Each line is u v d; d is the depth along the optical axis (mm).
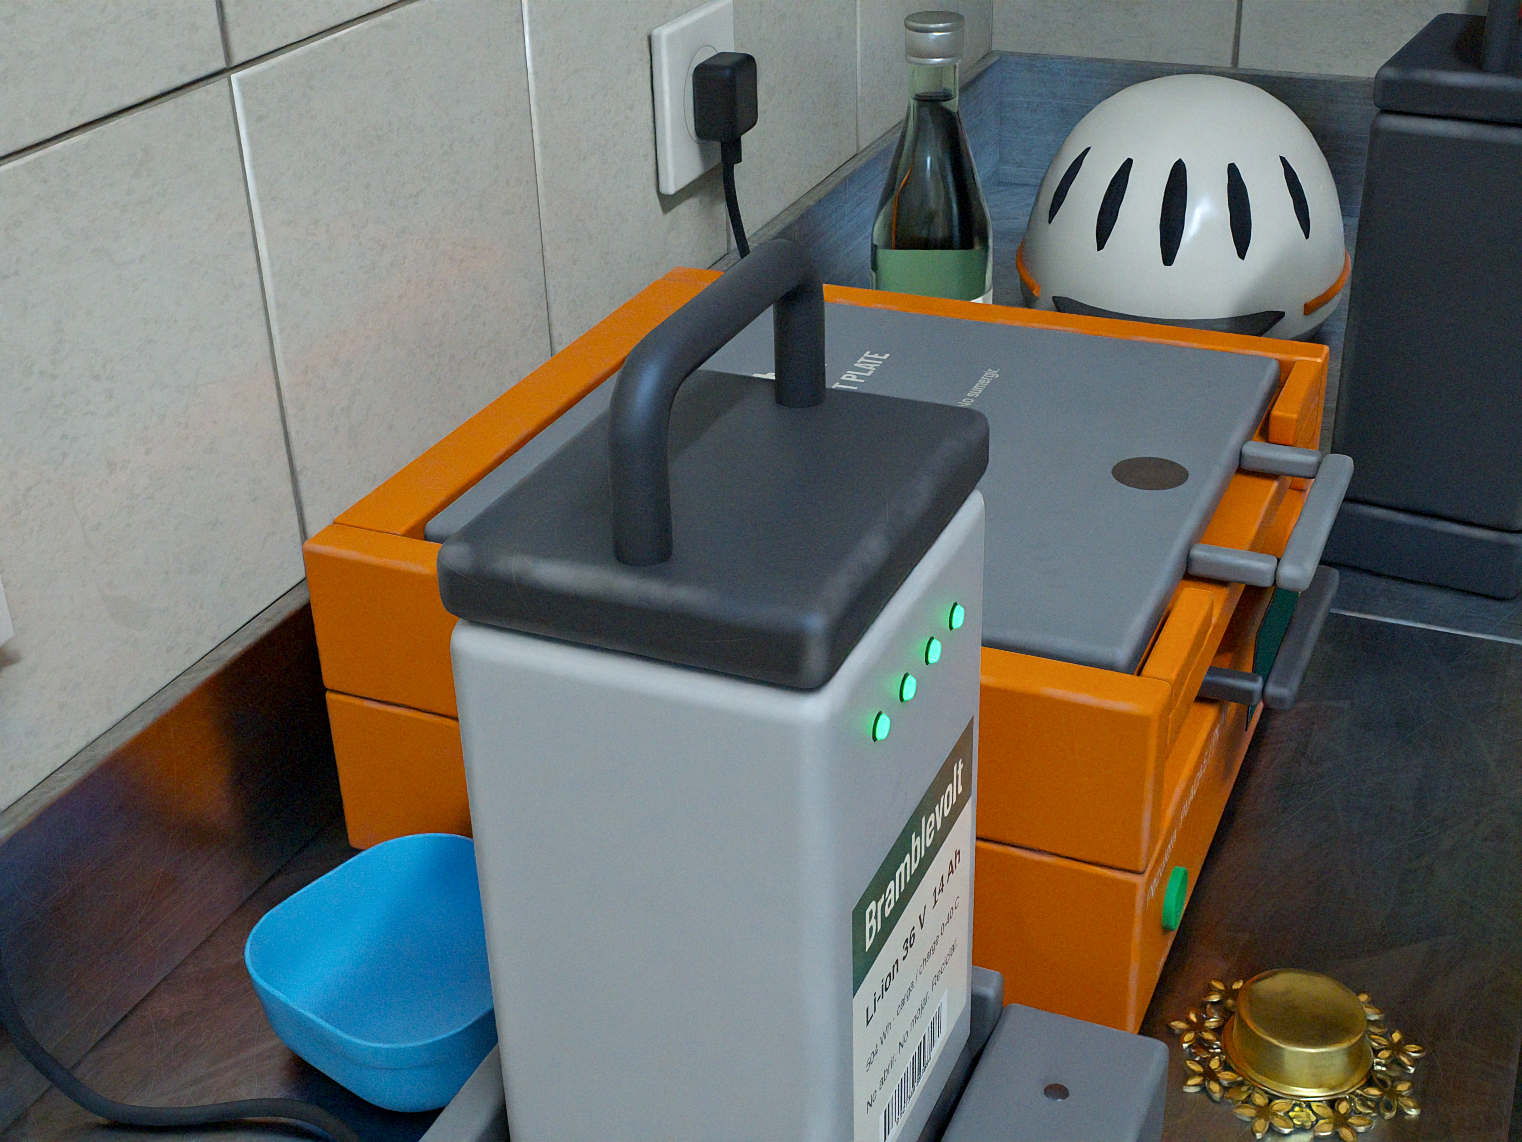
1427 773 802
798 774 420
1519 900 728
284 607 750
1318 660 882
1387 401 908
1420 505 922
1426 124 847
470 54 821
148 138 650
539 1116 508
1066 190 1208
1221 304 1159
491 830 466
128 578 678
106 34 624
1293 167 1181
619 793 444
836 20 1191
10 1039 641
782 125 1141
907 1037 515
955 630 492
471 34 820
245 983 709
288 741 759
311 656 764
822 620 403
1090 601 636
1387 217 871
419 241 810
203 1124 647
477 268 856
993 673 602
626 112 959
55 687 653
